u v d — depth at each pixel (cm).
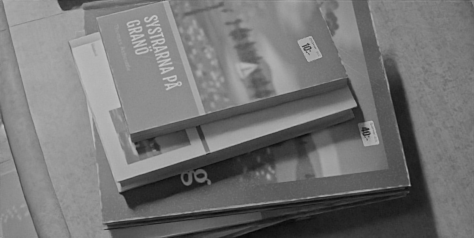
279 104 95.1
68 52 108.1
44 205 101.3
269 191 93.8
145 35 96.1
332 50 95.7
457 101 106.3
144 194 93.5
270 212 94.5
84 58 96.9
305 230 100.1
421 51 108.7
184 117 92.6
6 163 131.9
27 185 102.7
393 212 101.0
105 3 102.0
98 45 97.5
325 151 95.5
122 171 92.1
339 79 94.5
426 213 101.0
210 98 93.5
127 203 93.1
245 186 94.0
